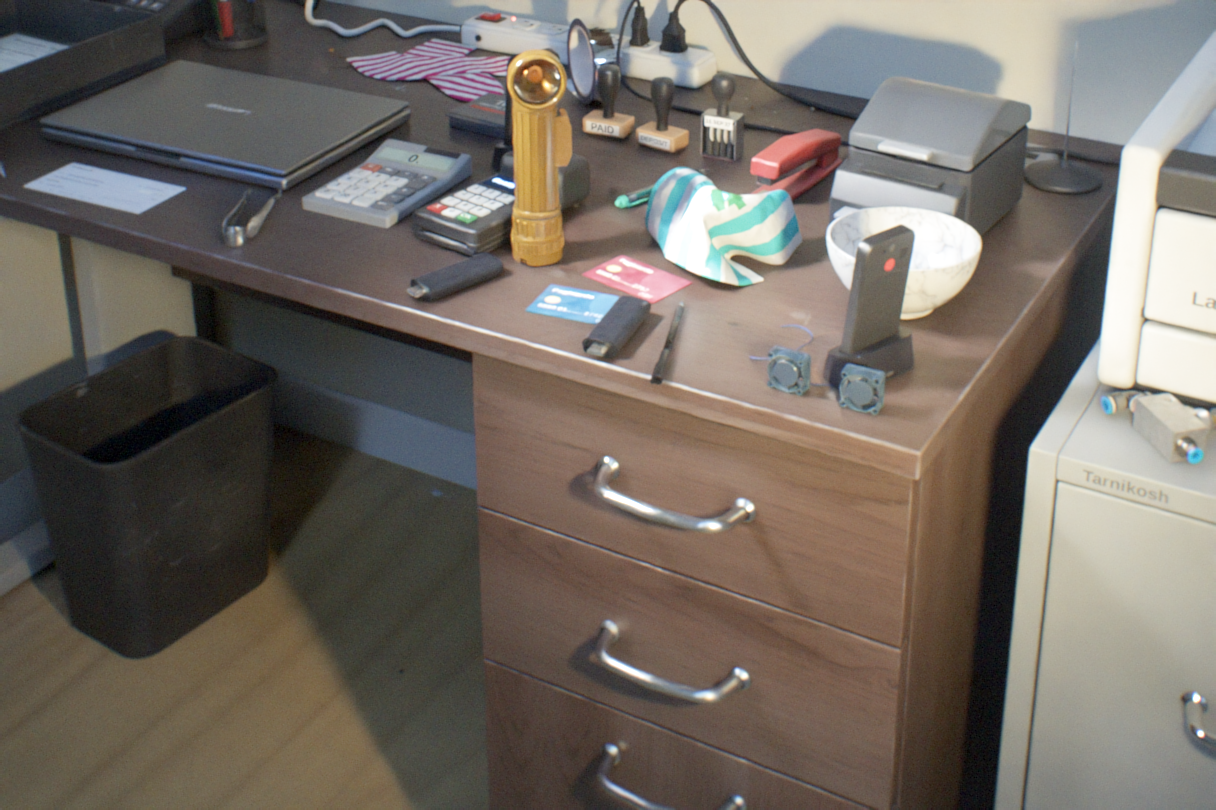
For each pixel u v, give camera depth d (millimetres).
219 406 2275
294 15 2251
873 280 1298
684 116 1893
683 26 2060
